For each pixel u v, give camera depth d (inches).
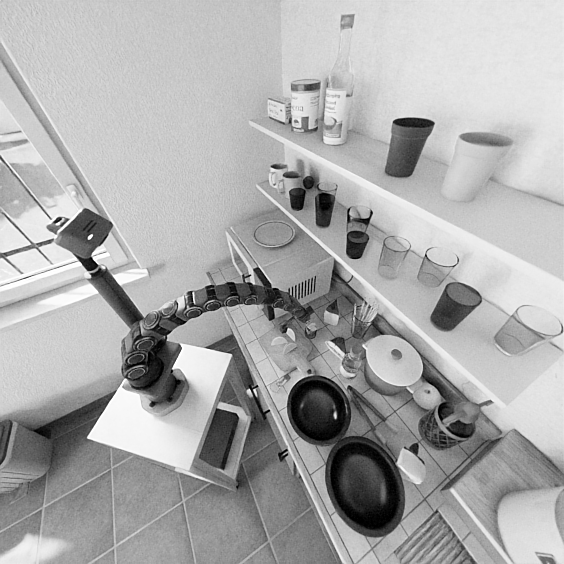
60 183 38.19
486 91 19.49
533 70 16.94
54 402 61.64
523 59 17.16
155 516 53.42
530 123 18.01
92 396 66.94
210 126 41.11
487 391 19.54
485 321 23.69
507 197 19.15
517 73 17.66
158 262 51.86
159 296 57.36
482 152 16.19
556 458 25.24
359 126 31.56
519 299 22.85
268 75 40.66
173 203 45.89
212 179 46.68
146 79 33.87
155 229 47.24
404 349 34.14
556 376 22.53
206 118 40.13
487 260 24.04
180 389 35.55
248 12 34.73
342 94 25.61
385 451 28.55
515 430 27.75
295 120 32.33
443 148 23.79
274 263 41.94
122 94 33.62
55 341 51.48
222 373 38.63
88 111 33.03
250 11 34.77
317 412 34.32
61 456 62.17
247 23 35.40
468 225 16.95
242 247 45.63
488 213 17.80
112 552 50.04
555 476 24.87
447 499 27.55
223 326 76.12
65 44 28.73
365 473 29.37
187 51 34.14
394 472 27.22
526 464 25.64
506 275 23.07
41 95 30.20
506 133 19.37
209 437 54.91
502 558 23.18
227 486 47.58
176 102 36.98
